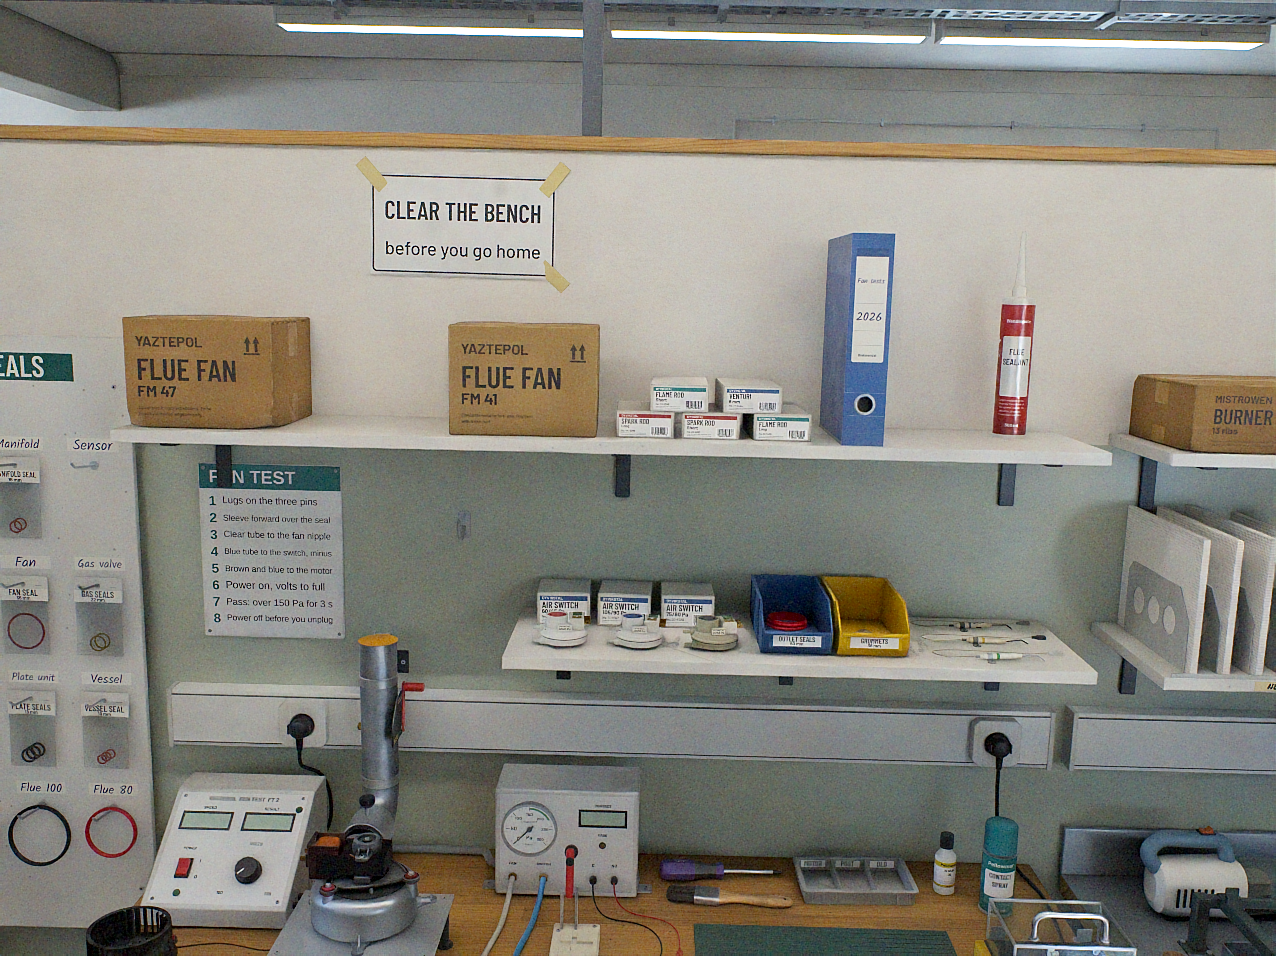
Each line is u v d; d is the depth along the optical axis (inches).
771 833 78.70
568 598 71.88
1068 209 71.42
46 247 72.83
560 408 65.20
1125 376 73.10
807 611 74.48
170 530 75.80
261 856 70.38
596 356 64.77
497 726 76.06
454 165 71.58
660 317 72.95
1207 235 71.55
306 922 64.01
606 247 72.27
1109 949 59.94
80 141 71.70
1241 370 72.91
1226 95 205.80
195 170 71.88
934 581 75.54
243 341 64.83
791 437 65.79
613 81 207.03
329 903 62.10
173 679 77.53
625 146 70.84
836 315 67.58
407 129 209.45
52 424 73.46
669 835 78.85
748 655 67.03
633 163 71.38
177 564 76.18
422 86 208.14
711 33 166.72
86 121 210.13
